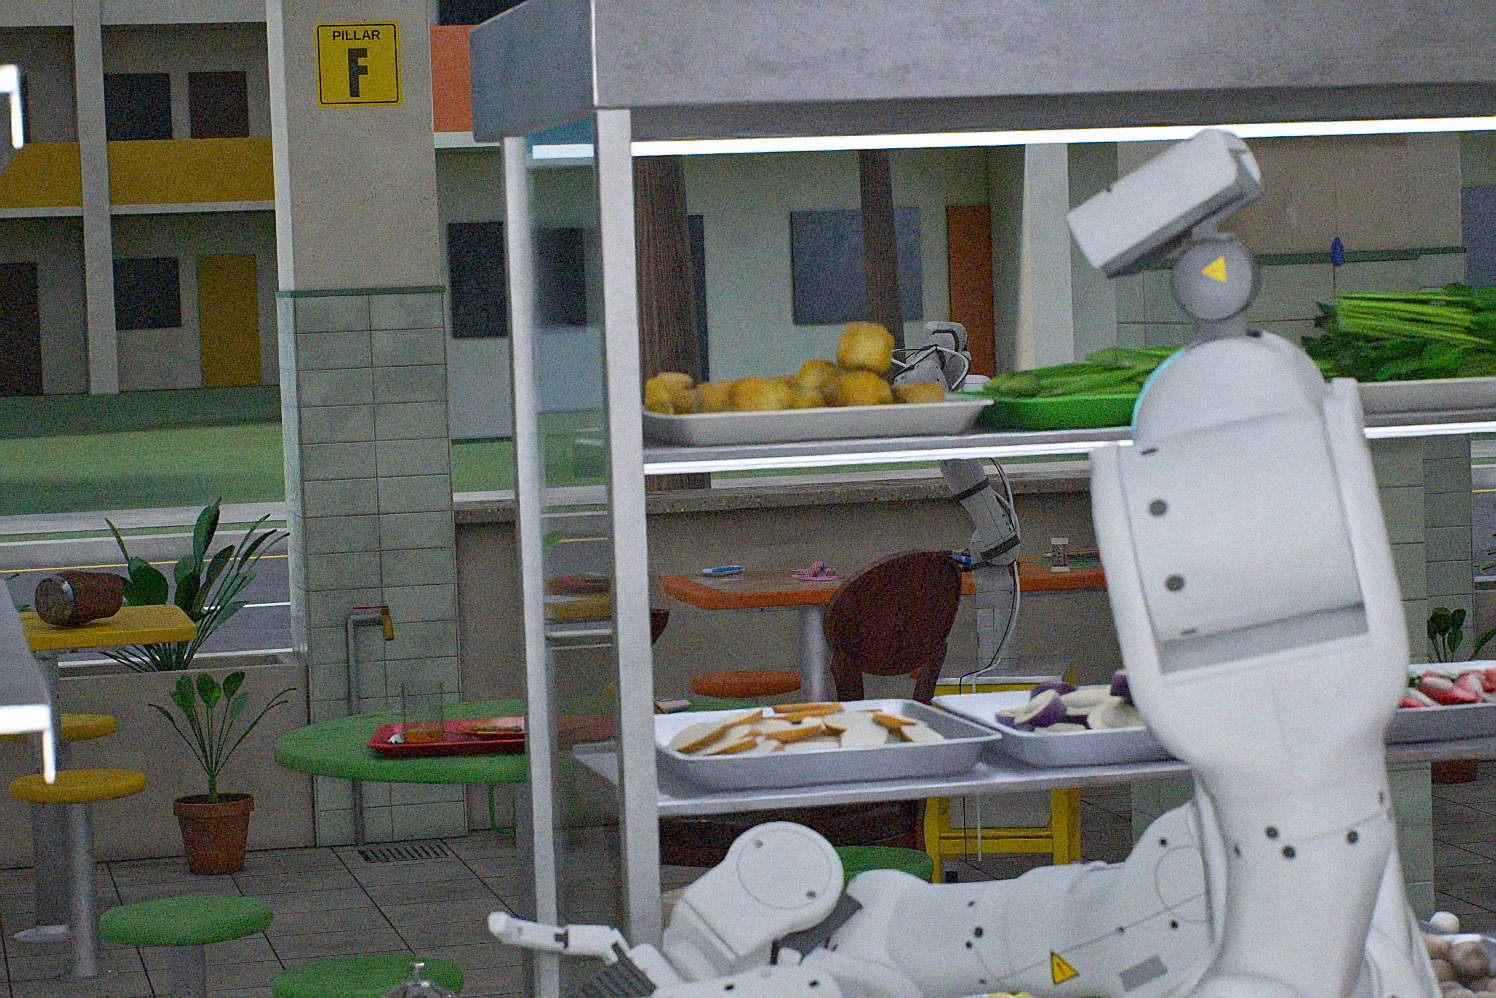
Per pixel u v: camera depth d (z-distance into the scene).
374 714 6.440
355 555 9.726
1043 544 10.277
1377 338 2.863
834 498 10.045
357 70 9.667
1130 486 1.788
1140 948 2.320
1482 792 9.950
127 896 9.074
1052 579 8.748
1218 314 1.977
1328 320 2.876
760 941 2.431
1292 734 1.769
